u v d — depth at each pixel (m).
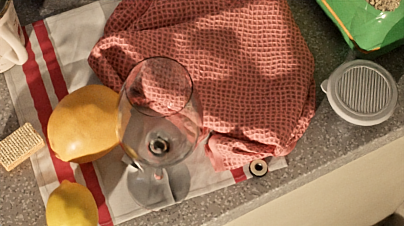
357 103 0.884
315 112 0.928
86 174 0.879
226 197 0.879
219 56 0.911
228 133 0.876
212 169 0.891
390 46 0.933
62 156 0.847
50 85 0.922
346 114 0.877
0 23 0.845
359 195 1.151
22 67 0.930
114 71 0.884
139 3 0.947
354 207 1.214
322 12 0.985
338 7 0.920
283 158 0.901
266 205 0.926
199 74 0.899
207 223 0.867
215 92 0.898
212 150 0.884
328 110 0.930
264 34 0.935
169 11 0.929
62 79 0.926
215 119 0.877
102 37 0.876
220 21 0.929
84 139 0.831
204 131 0.886
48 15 0.961
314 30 0.973
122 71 0.883
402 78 0.953
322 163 0.902
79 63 0.935
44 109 0.909
